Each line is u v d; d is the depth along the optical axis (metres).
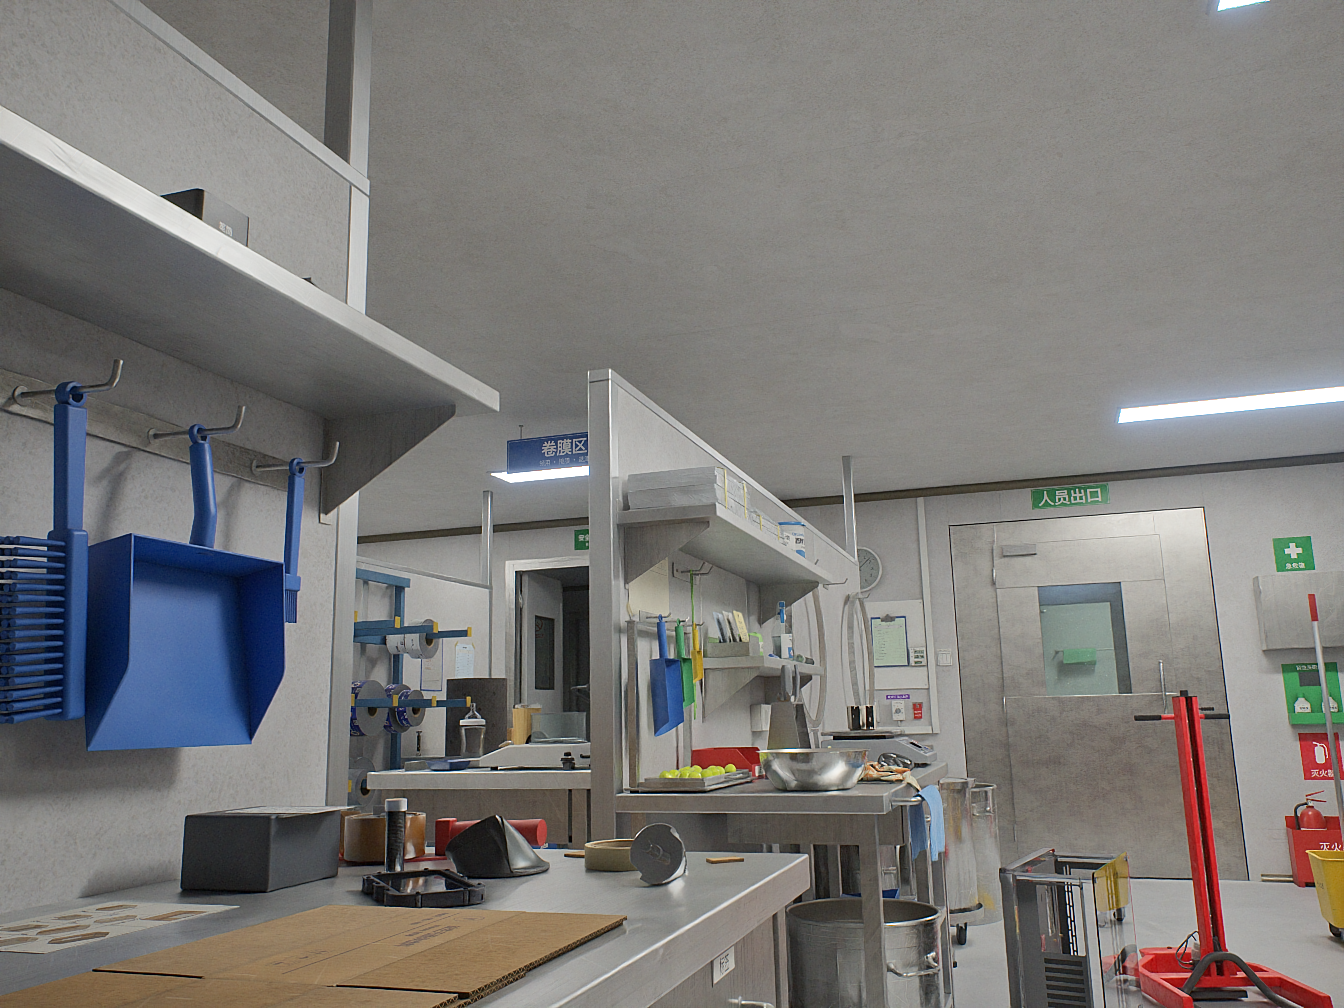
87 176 0.879
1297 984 3.511
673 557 2.980
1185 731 3.786
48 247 0.982
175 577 1.204
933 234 3.339
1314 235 3.411
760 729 3.584
